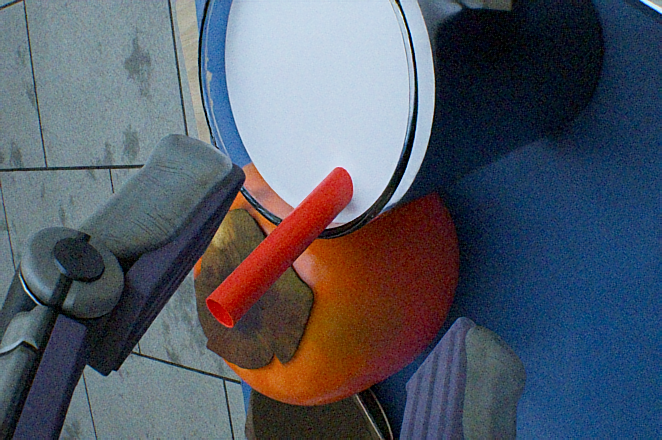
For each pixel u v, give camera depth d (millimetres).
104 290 95
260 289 193
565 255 278
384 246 264
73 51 1917
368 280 259
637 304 262
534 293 290
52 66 2000
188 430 1891
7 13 2124
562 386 289
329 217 204
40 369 84
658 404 262
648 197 252
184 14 874
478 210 300
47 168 2114
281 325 262
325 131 212
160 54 1682
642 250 257
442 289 284
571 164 270
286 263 197
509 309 299
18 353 84
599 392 278
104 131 1885
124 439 2119
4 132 2259
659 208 250
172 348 1864
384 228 267
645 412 267
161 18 1657
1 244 2416
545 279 286
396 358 282
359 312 260
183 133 1678
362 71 199
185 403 1875
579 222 272
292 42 213
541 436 299
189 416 1875
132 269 102
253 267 193
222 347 284
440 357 129
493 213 296
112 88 1828
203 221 117
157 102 1720
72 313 93
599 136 261
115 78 1813
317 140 214
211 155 127
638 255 259
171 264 107
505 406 121
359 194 208
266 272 194
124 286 101
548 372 292
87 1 1837
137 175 118
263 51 221
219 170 125
